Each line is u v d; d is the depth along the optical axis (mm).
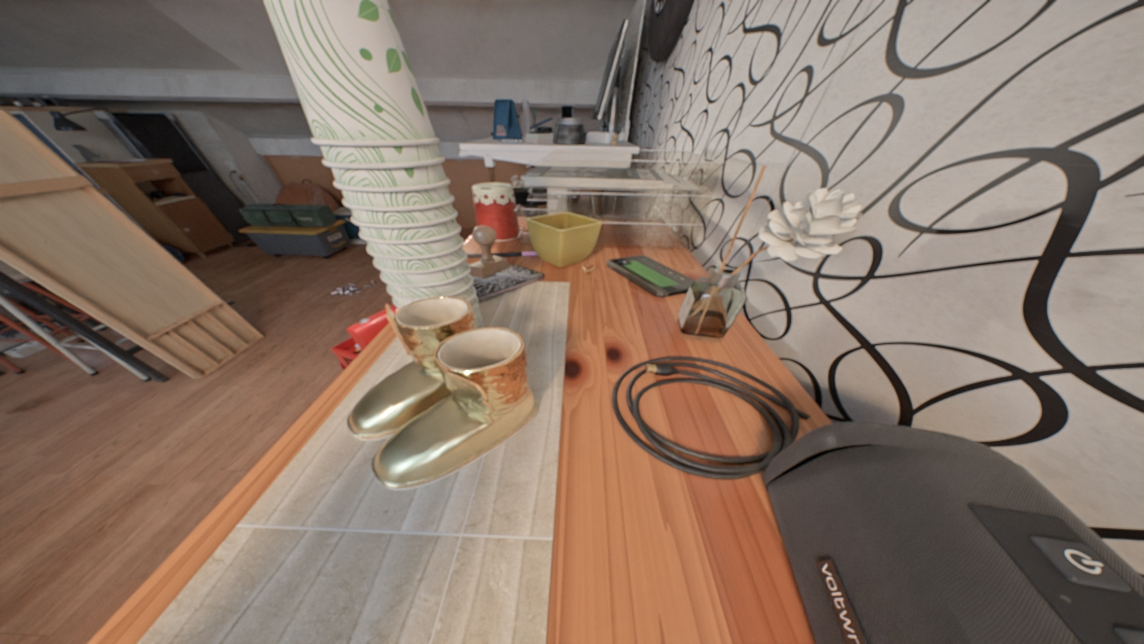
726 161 566
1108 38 160
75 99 2499
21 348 1627
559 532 197
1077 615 97
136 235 1312
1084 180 166
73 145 2134
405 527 196
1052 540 112
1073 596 100
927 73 244
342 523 198
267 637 154
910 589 114
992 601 102
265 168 3185
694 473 227
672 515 206
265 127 2857
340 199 3453
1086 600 100
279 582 172
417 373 263
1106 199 158
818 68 357
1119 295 153
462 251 297
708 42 678
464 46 1843
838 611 135
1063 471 167
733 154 542
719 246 575
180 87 2189
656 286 468
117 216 1251
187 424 1282
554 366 327
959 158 220
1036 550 111
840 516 148
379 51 178
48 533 944
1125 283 152
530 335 373
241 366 1581
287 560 181
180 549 186
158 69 2126
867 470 146
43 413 1317
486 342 225
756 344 367
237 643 152
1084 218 165
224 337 1628
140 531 952
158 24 1748
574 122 1100
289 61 178
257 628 157
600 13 1601
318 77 177
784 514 182
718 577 178
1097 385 158
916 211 246
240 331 1704
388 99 190
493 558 183
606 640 156
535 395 292
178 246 2643
